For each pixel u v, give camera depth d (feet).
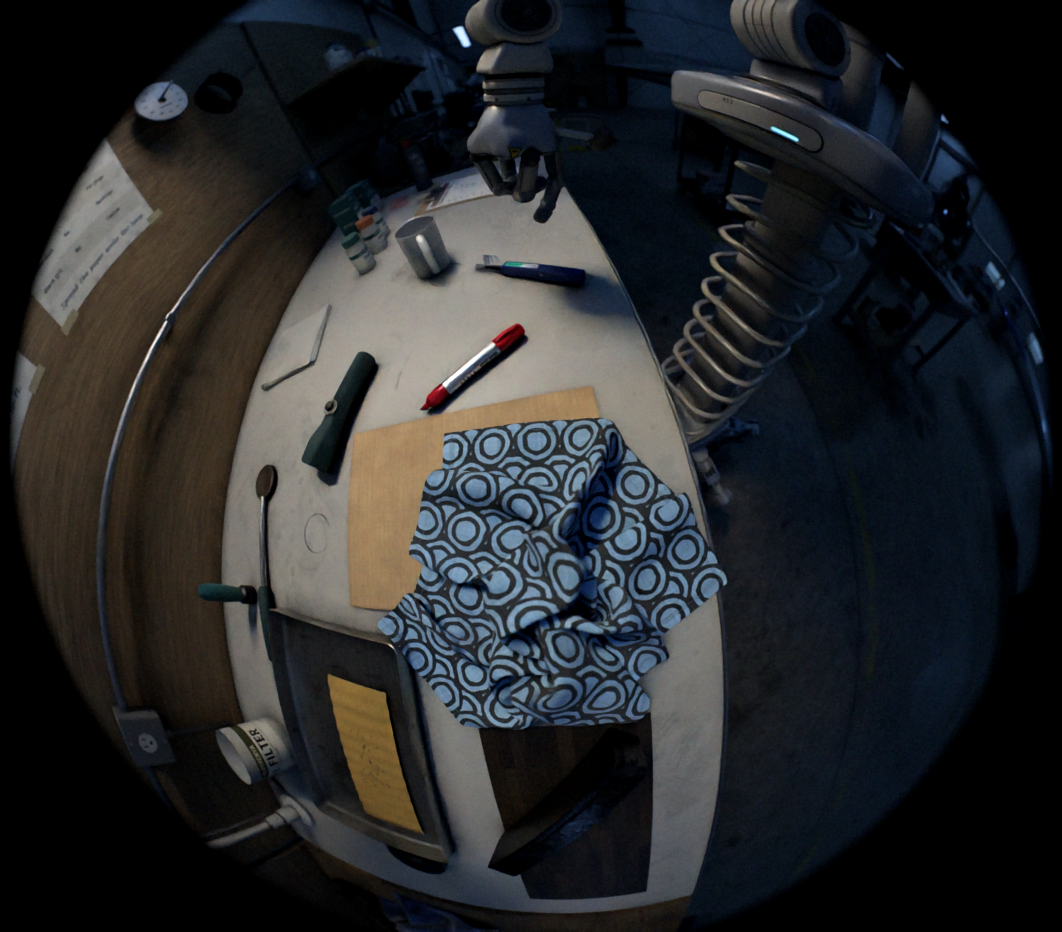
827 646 2.221
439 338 1.235
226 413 1.213
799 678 2.168
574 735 0.593
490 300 1.280
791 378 3.957
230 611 0.867
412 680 0.700
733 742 2.016
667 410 0.951
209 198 0.704
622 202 6.672
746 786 1.468
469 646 0.706
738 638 2.735
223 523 1.080
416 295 1.401
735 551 3.210
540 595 0.663
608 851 0.297
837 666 1.986
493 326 1.209
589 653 0.624
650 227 5.992
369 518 0.947
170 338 0.740
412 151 1.772
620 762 0.407
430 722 0.652
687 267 5.253
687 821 0.319
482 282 1.346
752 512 3.350
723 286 4.933
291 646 0.783
